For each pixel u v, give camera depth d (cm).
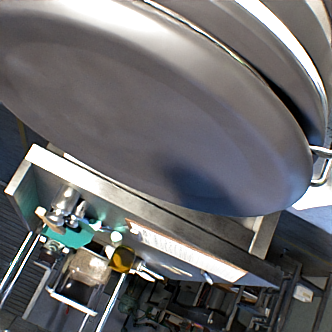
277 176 10.3
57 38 9.1
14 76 12.3
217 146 10.6
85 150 15.9
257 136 8.9
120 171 16.4
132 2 7.6
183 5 8.3
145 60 8.2
